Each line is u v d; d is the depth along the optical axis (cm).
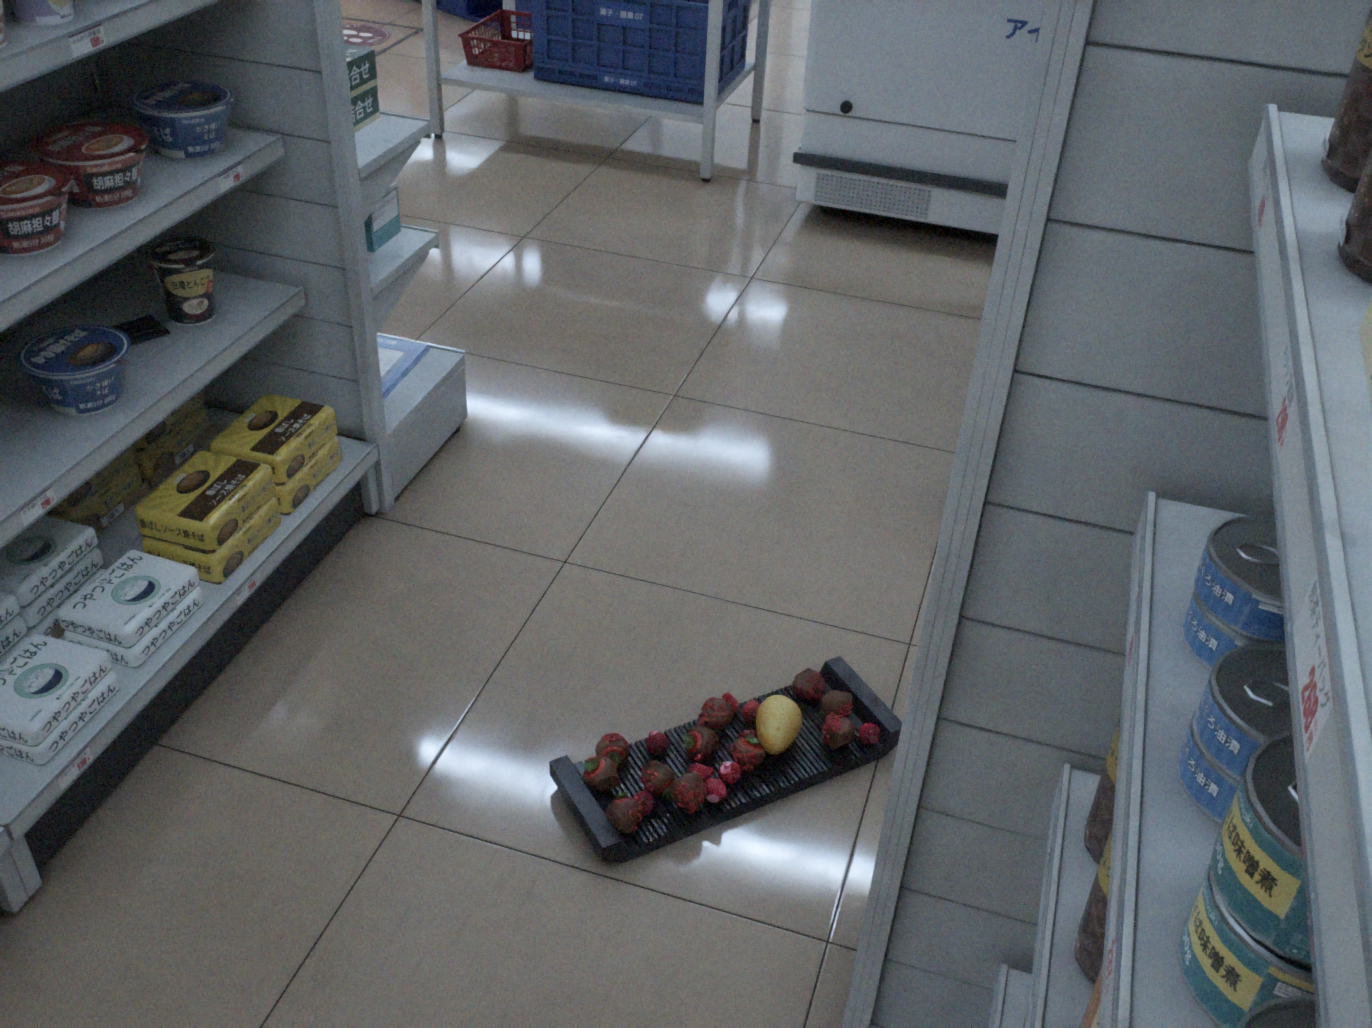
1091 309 80.4
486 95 416.9
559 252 324.9
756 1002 157.2
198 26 192.4
